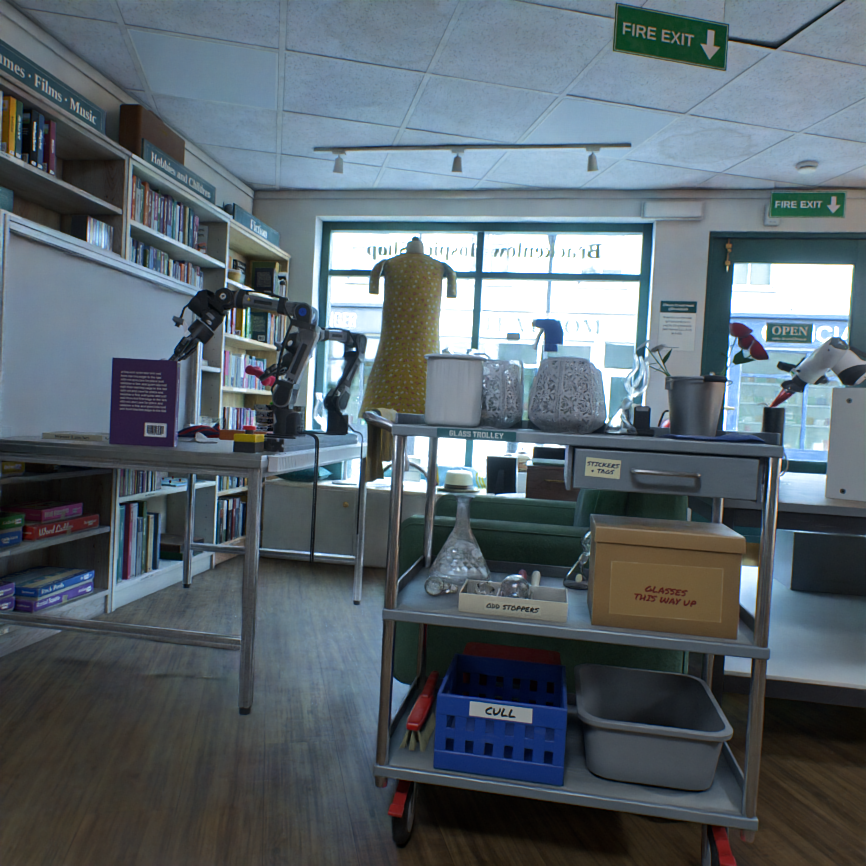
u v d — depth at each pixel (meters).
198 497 3.827
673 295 4.309
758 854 1.496
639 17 2.240
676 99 3.121
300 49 2.867
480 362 1.396
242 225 3.952
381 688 1.399
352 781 1.703
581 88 3.072
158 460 2.049
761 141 3.522
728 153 3.692
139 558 3.170
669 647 1.297
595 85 3.036
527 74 2.964
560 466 2.790
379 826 1.524
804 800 1.727
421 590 1.552
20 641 2.469
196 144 3.965
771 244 4.252
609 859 1.451
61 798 1.565
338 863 1.392
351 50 2.847
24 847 1.389
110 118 3.258
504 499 2.545
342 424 2.905
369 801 1.619
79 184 2.905
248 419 4.260
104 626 2.100
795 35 2.586
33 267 2.316
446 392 1.373
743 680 1.924
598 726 1.355
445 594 1.528
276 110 3.456
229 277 4.068
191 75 3.134
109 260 2.645
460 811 1.598
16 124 2.329
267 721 2.003
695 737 1.323
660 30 2.257
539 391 1.382
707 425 1.557
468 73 2.985
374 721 2.041
